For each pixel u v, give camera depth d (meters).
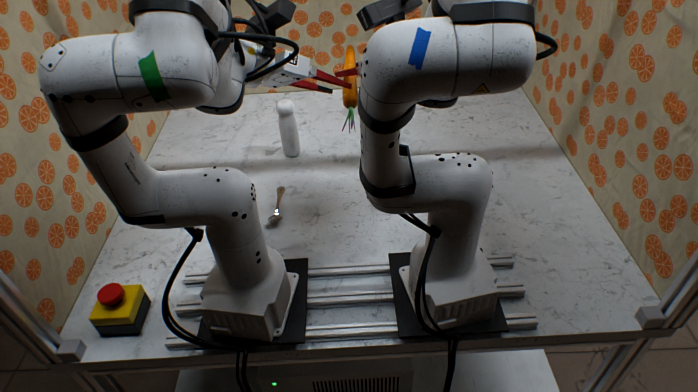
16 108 0.712
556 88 1.123
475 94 0.467
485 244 0.896
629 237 0.860
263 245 0.687
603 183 0.938
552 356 1.496
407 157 0.609
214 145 1.192
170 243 0.934
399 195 0.578
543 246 0.885
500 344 0.756
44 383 1.501
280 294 0.719
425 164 0.593
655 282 0.793
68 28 0.859
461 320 0.721
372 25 0.687
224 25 0.556
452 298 0.684
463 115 1.249
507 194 1.002
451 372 0.702
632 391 1.400
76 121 0.461
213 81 0.465
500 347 0.785
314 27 1.258
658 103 0.759
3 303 0.629
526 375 1.216
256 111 1.312
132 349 0.756
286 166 1.111
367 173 0.561
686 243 0.714
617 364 0.848
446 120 1.234
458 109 1.273
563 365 1.471
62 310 0.795
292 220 0.969
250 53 0.683
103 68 0.429
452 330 0.728
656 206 0.779
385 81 0.442
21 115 0.722
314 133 1.214
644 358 1.477
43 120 0.773
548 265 0.850
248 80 0.700
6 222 0.678
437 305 0.676
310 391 1.146
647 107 0.788
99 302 0.764
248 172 1.100
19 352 1.591
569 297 0.796
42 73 0.435
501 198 0.993
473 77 0.440
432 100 0.675
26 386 1.496
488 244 0.895
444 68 0.433
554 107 1.140
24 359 1.569
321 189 1.041
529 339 0.749
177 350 0.751
